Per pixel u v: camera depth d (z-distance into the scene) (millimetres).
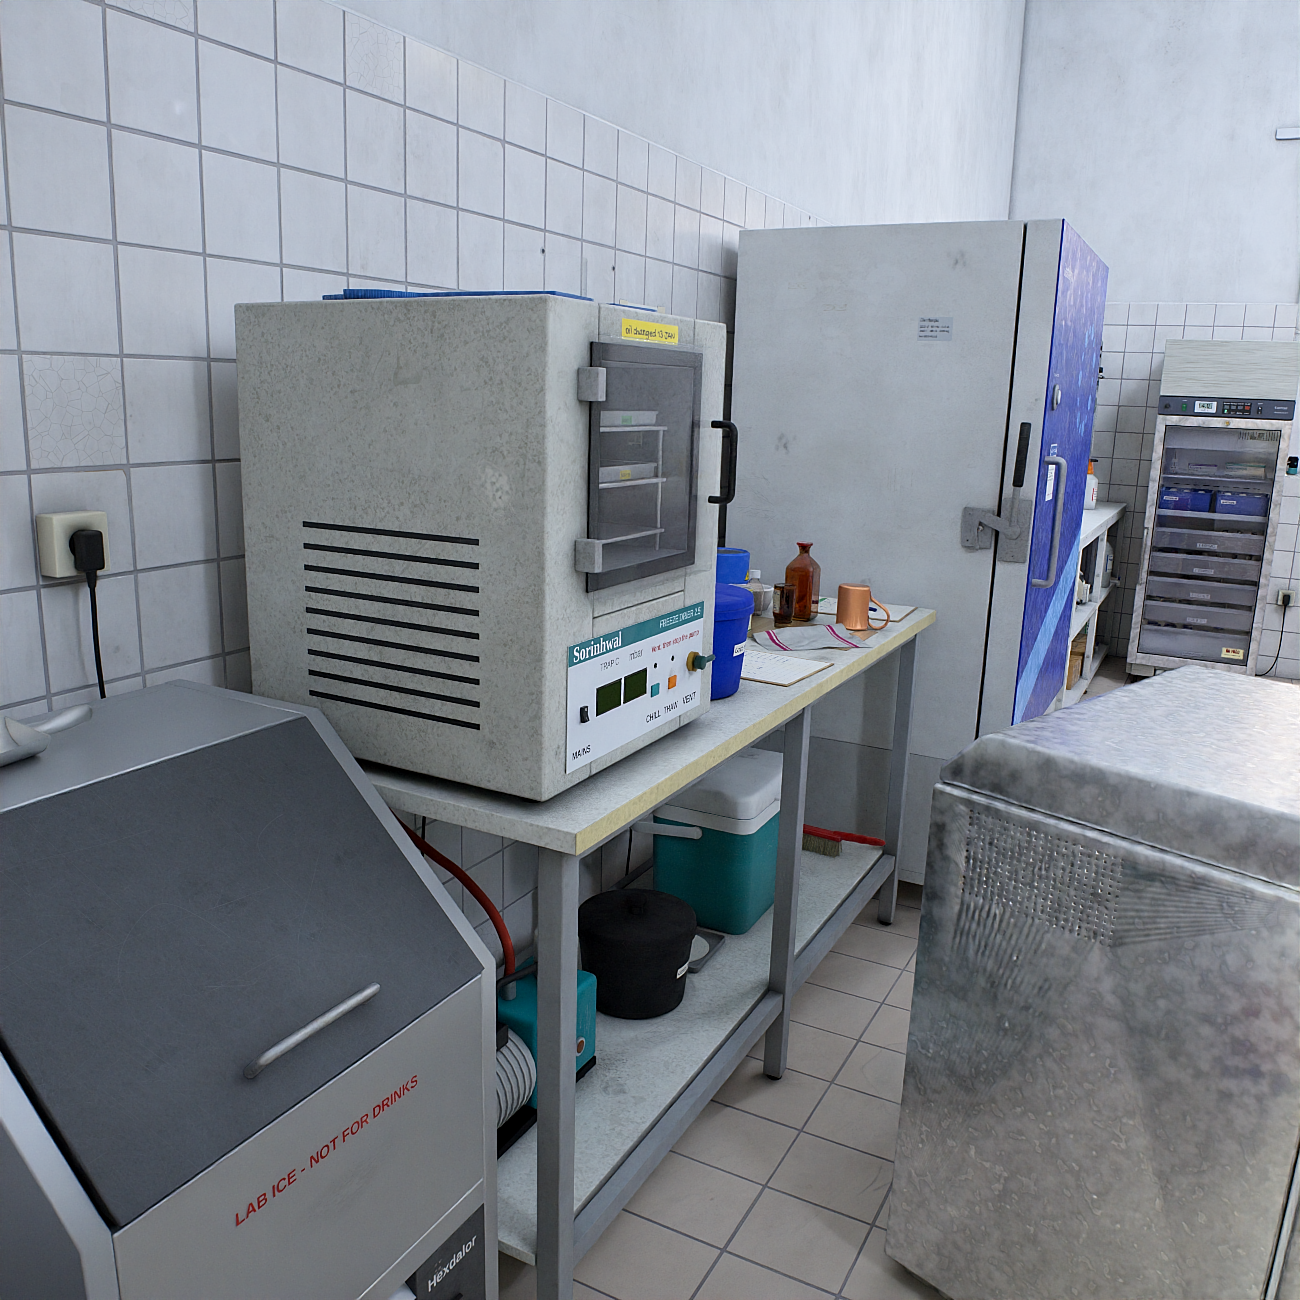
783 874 2253
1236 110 5716
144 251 1498
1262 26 5583
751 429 3112
